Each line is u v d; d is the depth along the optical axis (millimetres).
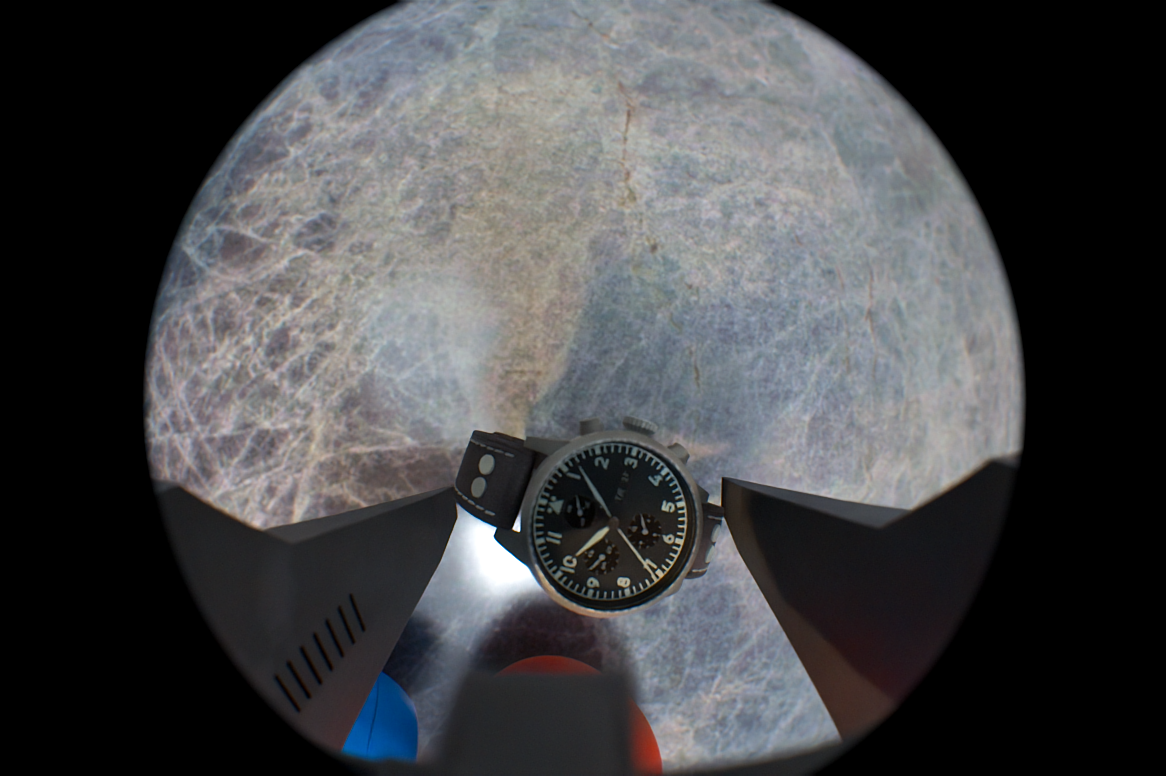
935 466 172
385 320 135
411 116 140
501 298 142
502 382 140
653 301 152
